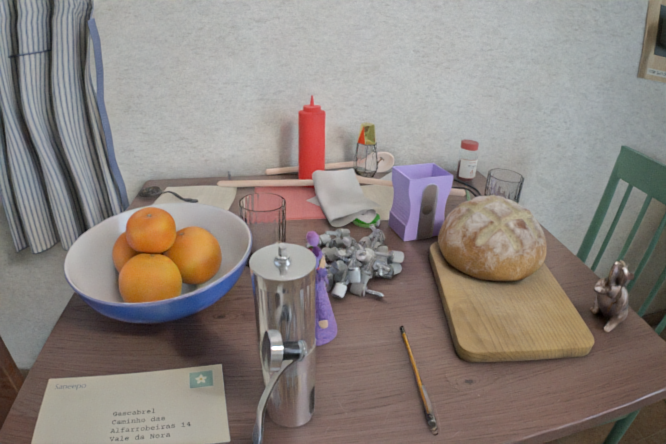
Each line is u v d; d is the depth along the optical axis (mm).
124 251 473
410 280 571
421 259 621
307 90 864
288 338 299
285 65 834
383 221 732
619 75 936
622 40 892
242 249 523
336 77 860
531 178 1039
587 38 882
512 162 1009
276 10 781
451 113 930
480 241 526
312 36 815
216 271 511
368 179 847
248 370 415
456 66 881
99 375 386
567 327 447
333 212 713
